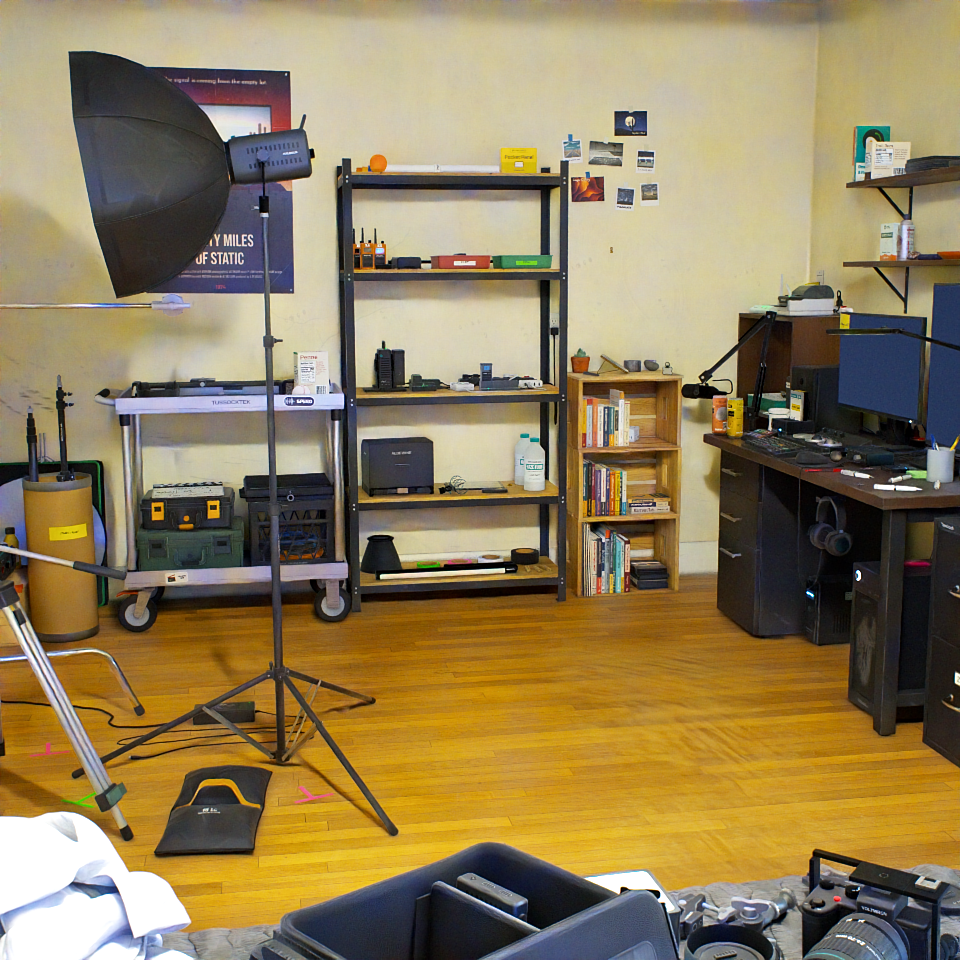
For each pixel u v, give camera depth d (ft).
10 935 3.604
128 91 10.032
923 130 15.448
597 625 16.406
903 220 15.086
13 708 13.387
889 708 12.379
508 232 17.916
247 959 4.744
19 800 11.042
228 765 11.213
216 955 4.773
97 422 17.364
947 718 11.814
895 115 16.107
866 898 4.504
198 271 17.269
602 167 17.998
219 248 17.270
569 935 3.618
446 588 17.303
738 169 18.342
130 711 13.275
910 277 15.867
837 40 17.625
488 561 18.097
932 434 12.608
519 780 11.416
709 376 17.053
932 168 14.170
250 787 10.866
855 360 15.506
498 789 11.220
